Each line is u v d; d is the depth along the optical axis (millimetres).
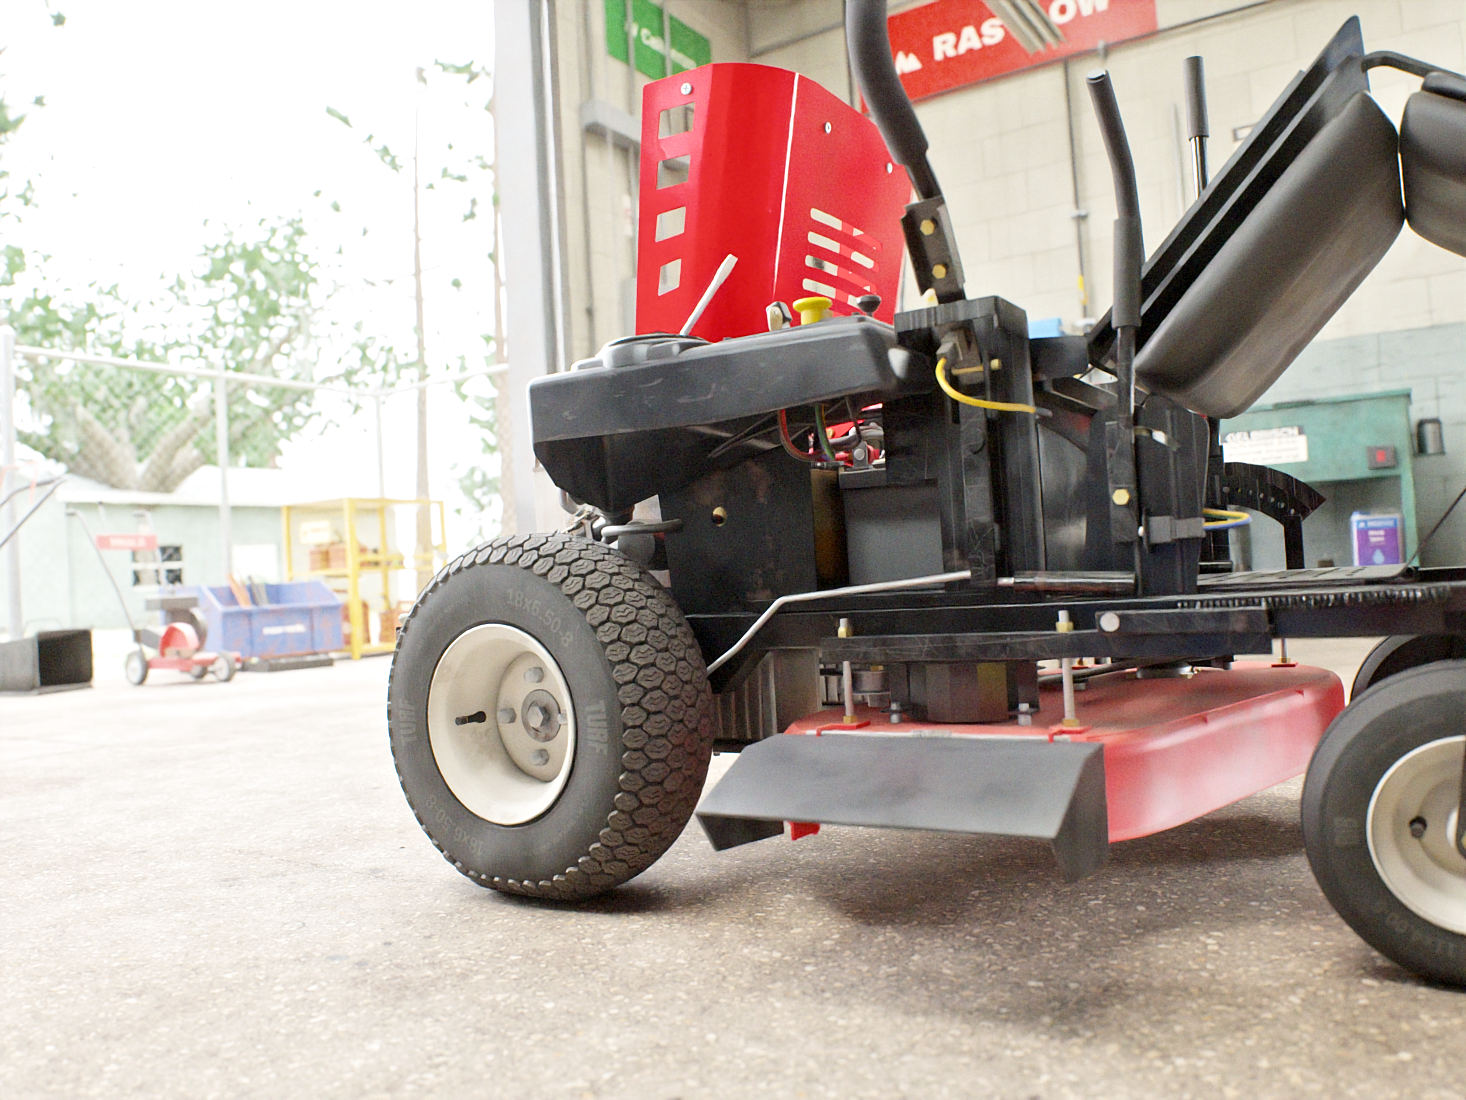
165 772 2508
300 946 1187
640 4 5245
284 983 1072
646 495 1420
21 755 2936
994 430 1165
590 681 1228
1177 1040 831
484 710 1406
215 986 1070
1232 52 4759
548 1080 831
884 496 1347
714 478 1376
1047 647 1101
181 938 1233
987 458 1138
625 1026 928
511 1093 812
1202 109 1547
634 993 1004
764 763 1029
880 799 923
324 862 1569
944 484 1196
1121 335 1085
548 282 4582
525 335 4595
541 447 1342
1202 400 1280
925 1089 782
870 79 985
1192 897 1178
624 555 1343
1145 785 1068
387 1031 941
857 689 1388
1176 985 939
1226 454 4256
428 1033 933
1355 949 988
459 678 1377
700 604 1390
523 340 4601
